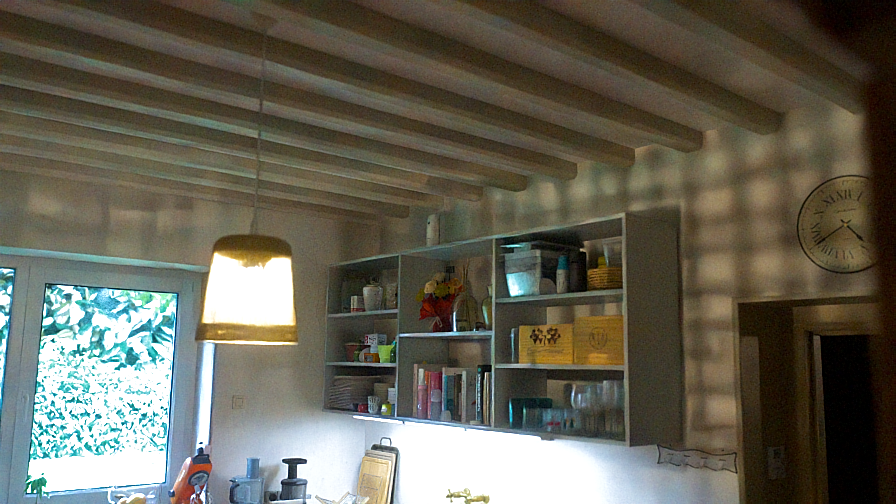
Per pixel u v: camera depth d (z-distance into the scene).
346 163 3.699
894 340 0.452
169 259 4.216
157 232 4.189
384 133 3.067
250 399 4.431
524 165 3.513
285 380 4.587
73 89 2.615
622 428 3.353
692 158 3.229
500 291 3.589
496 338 3.539
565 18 2.158
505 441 3.906
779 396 3.117
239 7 2.139
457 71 2.380
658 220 3.166
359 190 4.146
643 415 2.961
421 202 4.422
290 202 4.649
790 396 3.109
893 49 0.492
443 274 4.129
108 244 4.016
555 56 2.446
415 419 3.923
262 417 4.466
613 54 2.290
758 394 3.011
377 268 4.819
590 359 3.092
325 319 4.738
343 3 2.079
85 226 3.951
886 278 0.459
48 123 3.167
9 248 3.748
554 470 3.629
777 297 2.857
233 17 2.202
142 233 4.136
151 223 4.173
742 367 2.956
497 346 3.538
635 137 3.297
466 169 3.729
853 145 2.712
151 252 4.156
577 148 3.229
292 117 3.103
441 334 3.842
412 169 3.614
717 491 2.970
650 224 3.127
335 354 4.736
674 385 3.114
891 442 0.447
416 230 4.707
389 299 4.312
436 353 4.271
